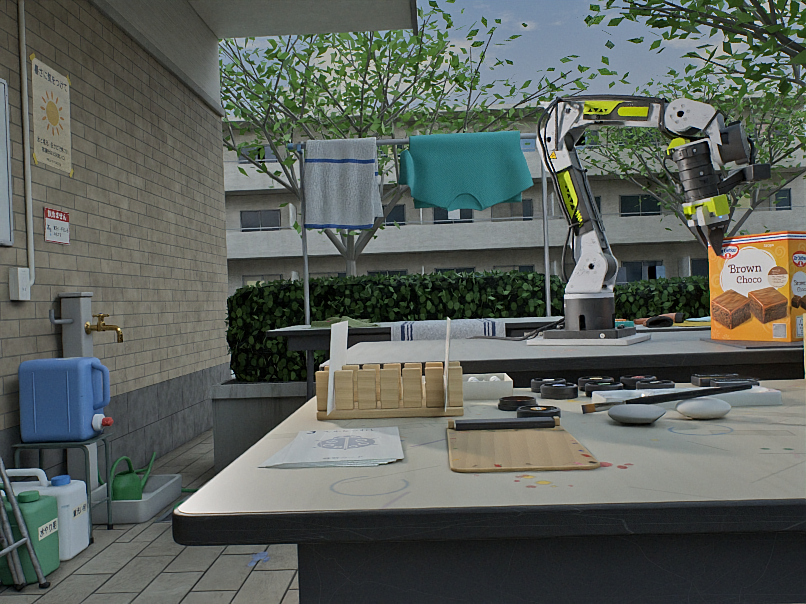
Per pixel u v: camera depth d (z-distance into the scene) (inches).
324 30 214.38
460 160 125.85
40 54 116.57
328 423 31.41
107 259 138.04
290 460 23.53
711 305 50.85
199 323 190.90
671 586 18.92
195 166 192.22
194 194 190.58
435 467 22.42
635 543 18.94
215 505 19.00
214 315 204.23
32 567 87.36
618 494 18.67
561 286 137.51
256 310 138.63
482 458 22.91
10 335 105.55
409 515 17.97
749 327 48.32
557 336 53.30
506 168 125.57
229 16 201.55
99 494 119.13
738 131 47.47
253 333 137.86
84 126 130.68
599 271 52.93
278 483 21.11
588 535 17.83
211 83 209.82
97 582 87.54
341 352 34.86
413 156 126.49
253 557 94.18
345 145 126.85
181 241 179.36
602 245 54.08
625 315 135.99
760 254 47.43
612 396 32.67
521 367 42.53
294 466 23.13
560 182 54.50
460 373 32.25
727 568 18.86
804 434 25.42
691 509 17.71
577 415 31.16
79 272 126.89
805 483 19.07
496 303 136.68
